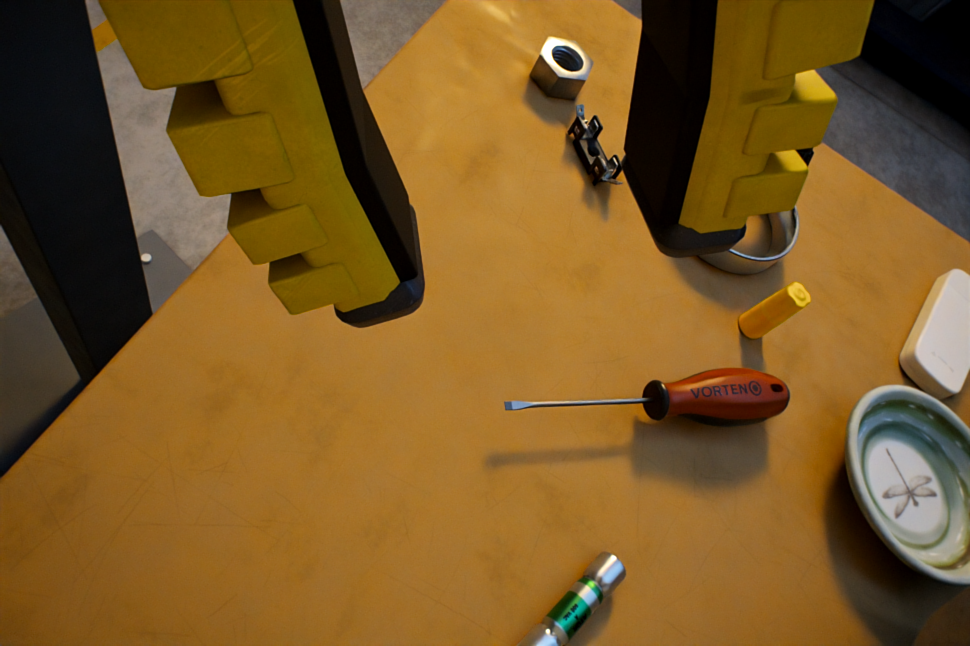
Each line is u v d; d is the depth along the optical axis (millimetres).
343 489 260
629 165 107
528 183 356
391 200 92
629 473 302
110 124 622
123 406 247
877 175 2213
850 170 454
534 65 385
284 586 239
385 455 270
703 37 75
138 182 1372
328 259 90
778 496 322
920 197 2238
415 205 327
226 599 231
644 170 99
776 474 327
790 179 90
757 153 86
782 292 333
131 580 225
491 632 254
